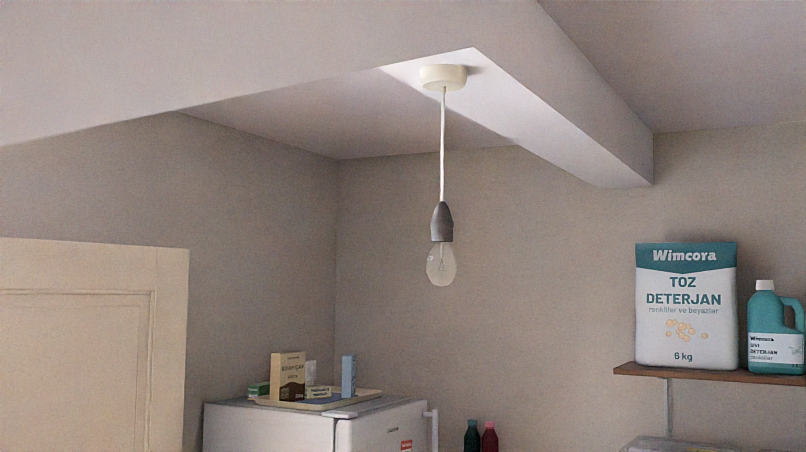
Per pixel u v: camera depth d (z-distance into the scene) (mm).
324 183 3313
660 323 2527
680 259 2551
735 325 2441
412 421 2640
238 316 2780
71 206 2147
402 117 2570
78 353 2012
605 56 1875
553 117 1691
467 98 1535
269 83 733
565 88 1703
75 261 2010
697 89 2165
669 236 2712
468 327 3055
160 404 2201
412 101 2350
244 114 2559
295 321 3096
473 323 3046
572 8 1561
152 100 598
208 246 2646
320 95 2293
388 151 3205
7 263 1869
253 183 2876
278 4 749
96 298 2066
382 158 3312
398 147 3112
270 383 2528
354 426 2294
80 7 539
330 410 2365
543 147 2044
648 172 2665
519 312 2958
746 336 2567
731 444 2563
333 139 2965
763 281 2396
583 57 1860
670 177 2727
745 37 1722
